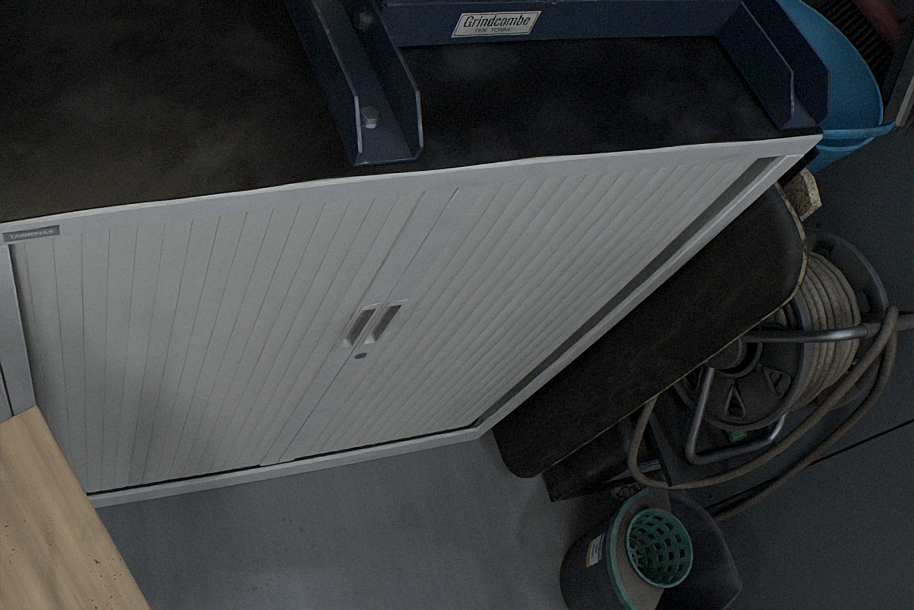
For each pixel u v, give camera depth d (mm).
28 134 753
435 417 1559
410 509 1667
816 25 1079
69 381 1092
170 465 1537
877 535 1164
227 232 811
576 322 1217
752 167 879
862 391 1085
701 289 1016
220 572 1620
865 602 1193
